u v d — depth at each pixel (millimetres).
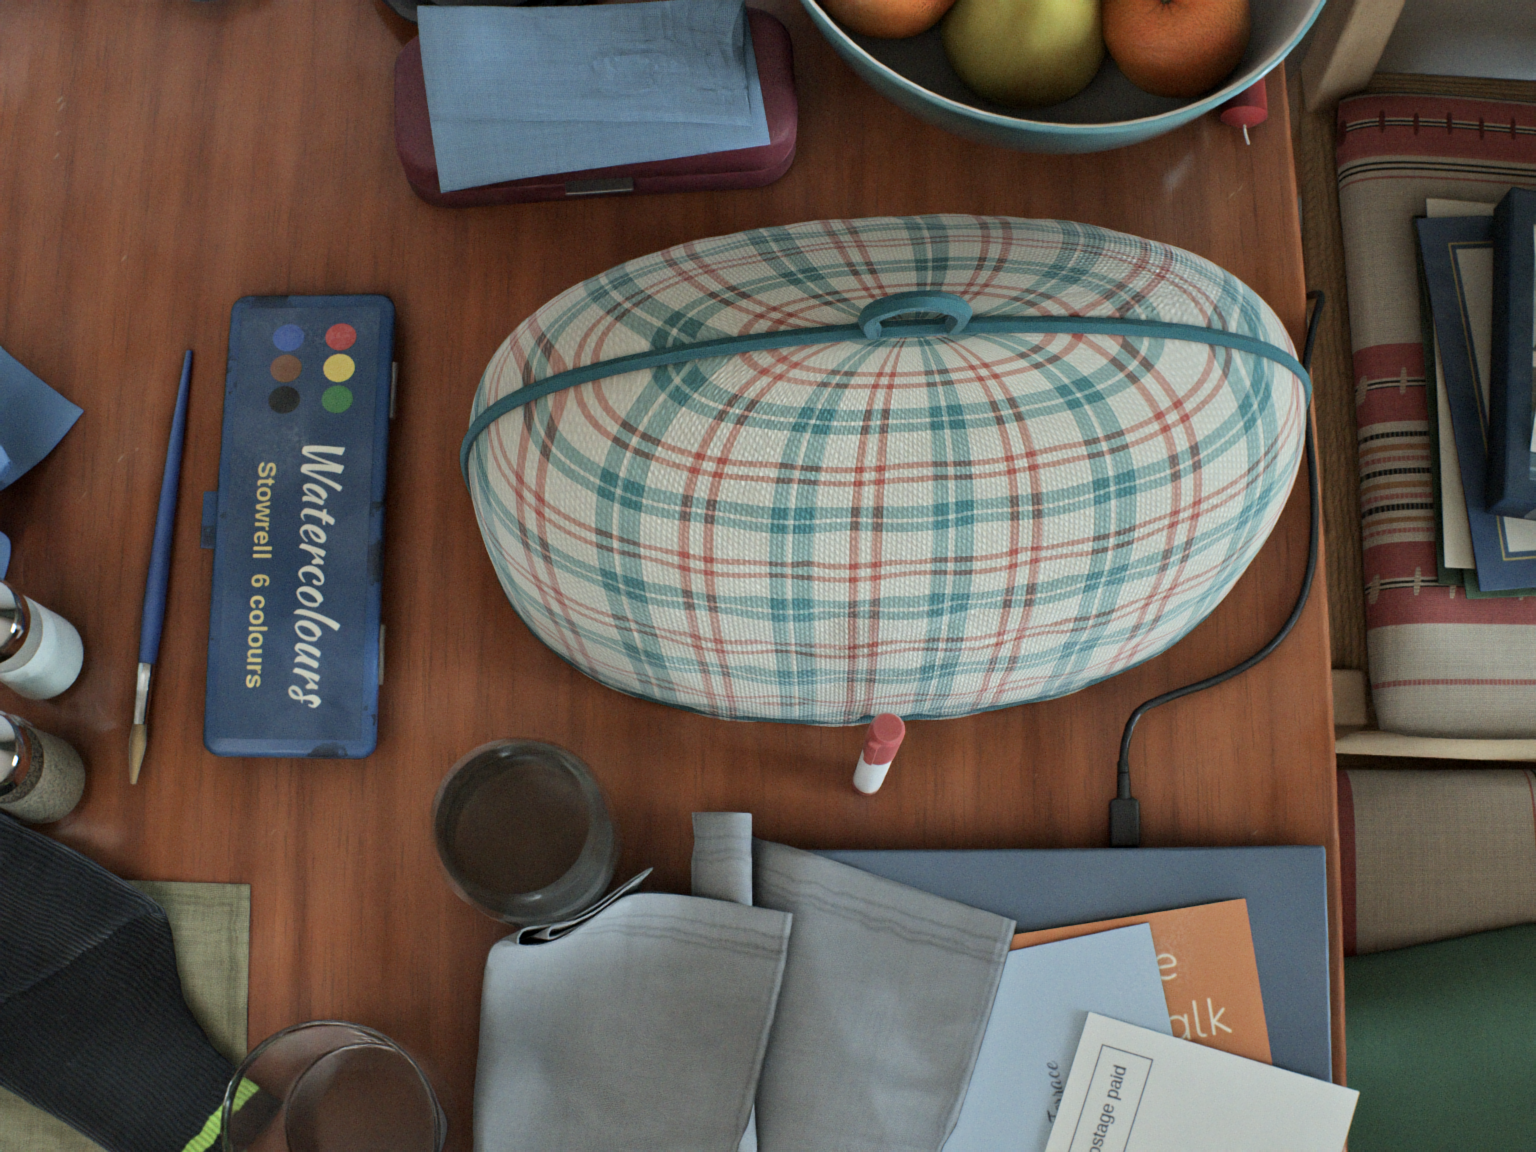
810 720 836
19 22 915
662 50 856
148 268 887
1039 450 687
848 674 778
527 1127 796
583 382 693
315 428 853
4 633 765
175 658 848
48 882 804
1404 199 1171
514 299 885
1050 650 776
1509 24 1365
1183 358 690
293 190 896
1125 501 707
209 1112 795
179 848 830
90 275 886
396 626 852
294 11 916
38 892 804
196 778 837
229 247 890
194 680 846
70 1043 802
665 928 805
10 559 857
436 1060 812
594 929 803
